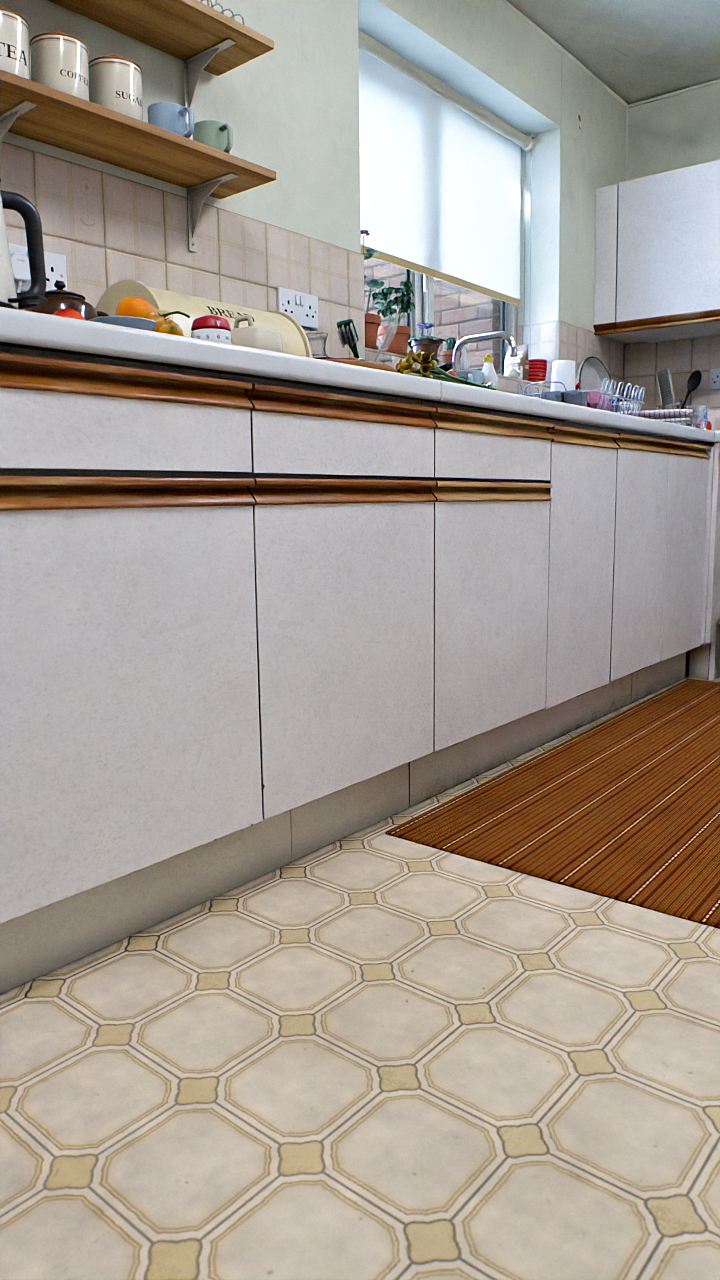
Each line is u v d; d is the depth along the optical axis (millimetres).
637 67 3278
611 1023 1094
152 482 1204
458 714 1887
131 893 1327
